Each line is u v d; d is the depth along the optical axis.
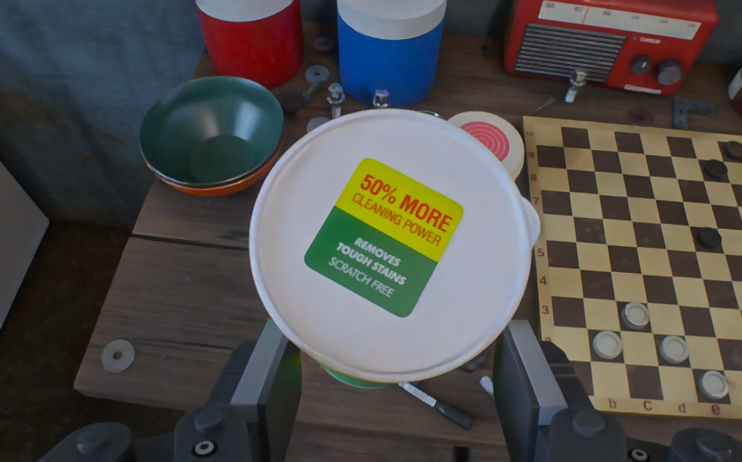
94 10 0.907
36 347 1.347
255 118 0.708
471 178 0.138
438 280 0.131
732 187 0.695
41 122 1.176
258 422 0.104
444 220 0.135
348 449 0.822
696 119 0.773
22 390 1.290
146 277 0.630
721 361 0.574
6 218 1.304
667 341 0.576
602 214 0.669
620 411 0.547
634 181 0.696
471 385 0.572
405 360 0.126
